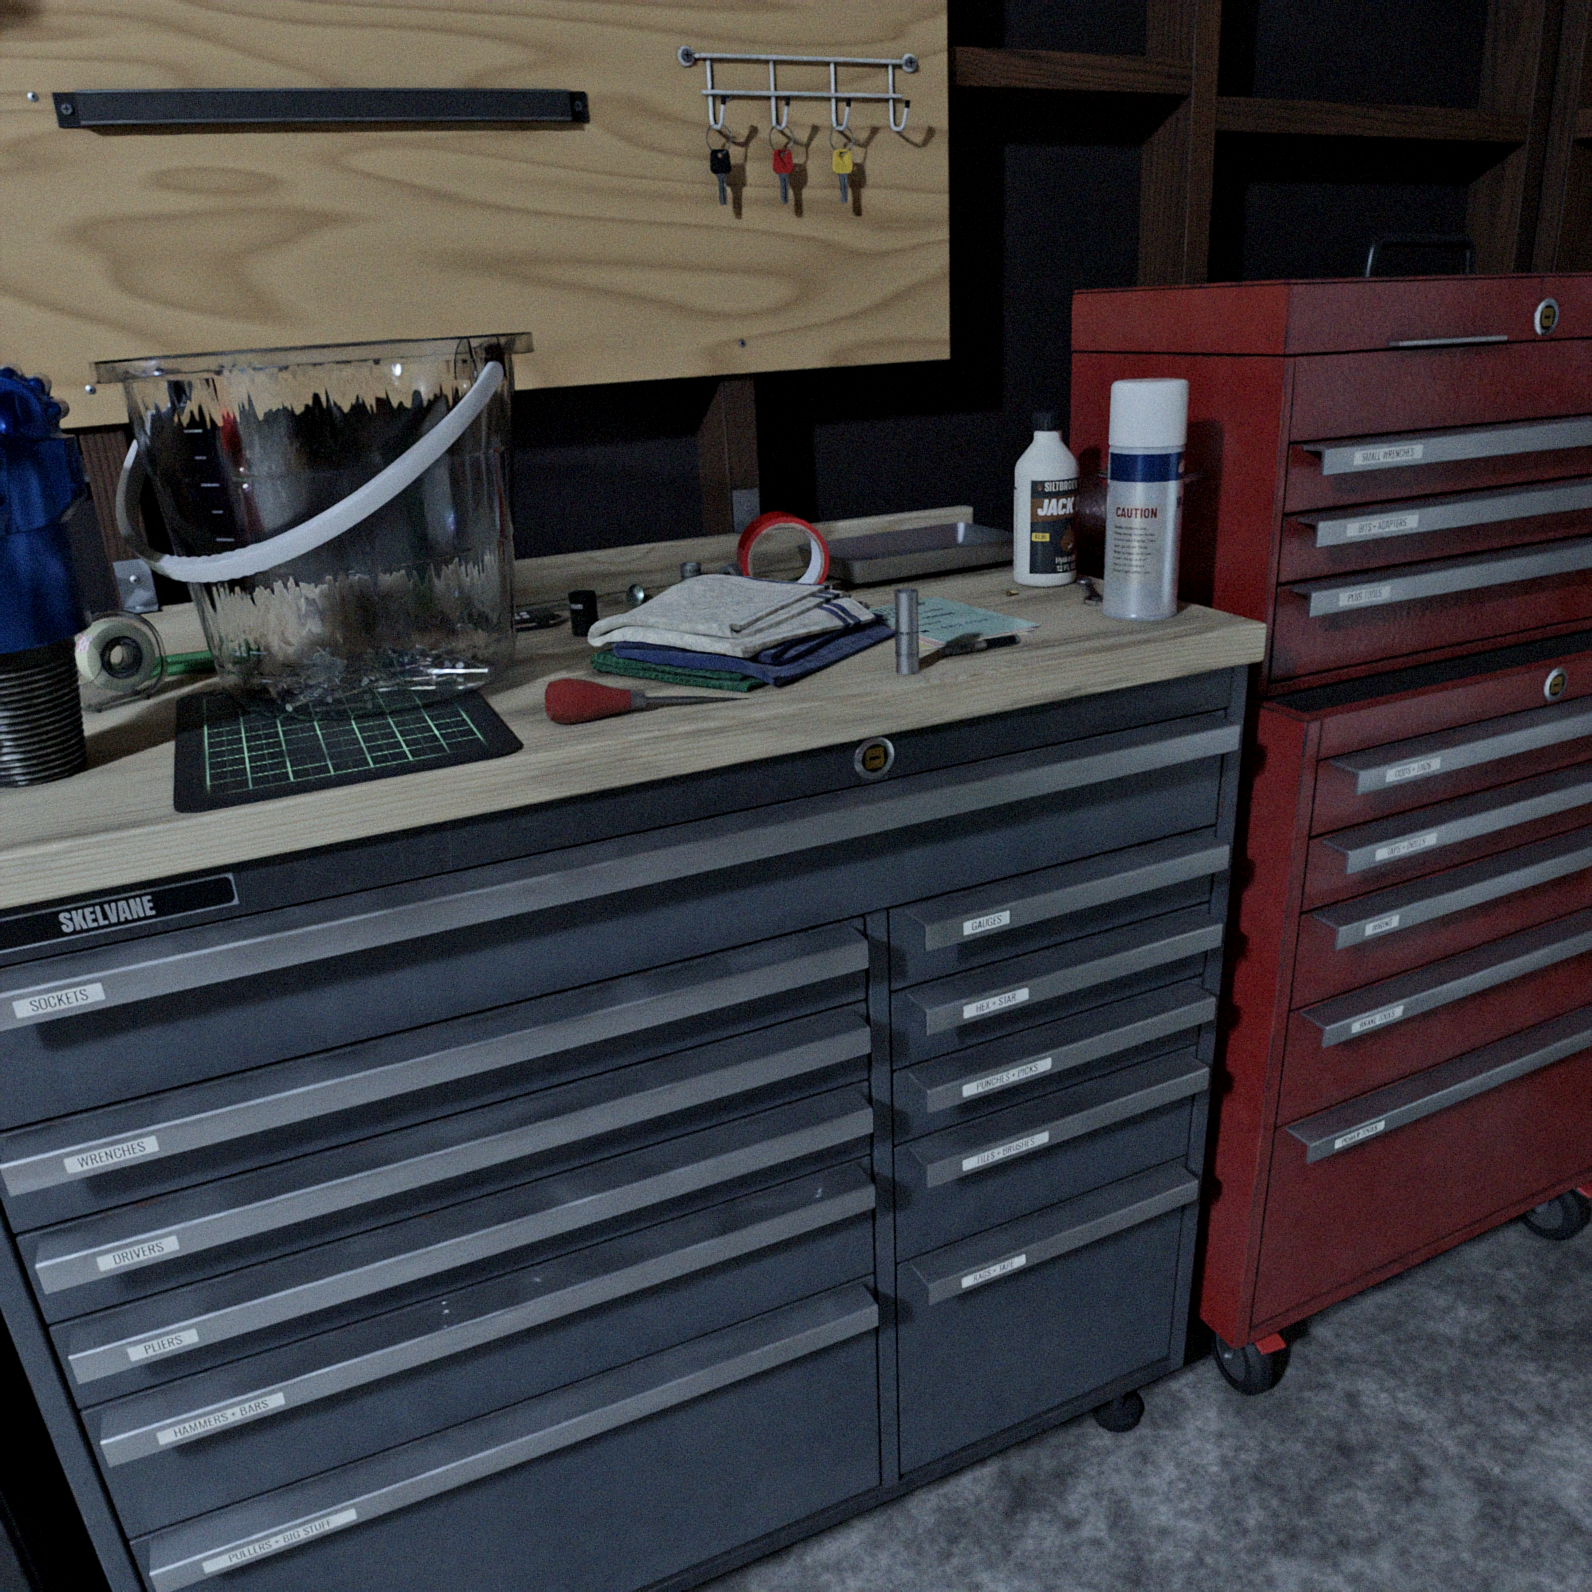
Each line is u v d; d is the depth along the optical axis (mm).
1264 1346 1403
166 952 765
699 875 935
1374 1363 1503
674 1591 1170
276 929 788
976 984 1061
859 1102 1044
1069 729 1035
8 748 814
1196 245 1498
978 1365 1250
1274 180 1620
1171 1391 1483
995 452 1576
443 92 1096
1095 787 1070
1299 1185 1326
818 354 1333
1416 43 1644
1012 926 1035
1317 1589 1238
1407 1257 1465
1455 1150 1436
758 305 1289
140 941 781
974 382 1532
